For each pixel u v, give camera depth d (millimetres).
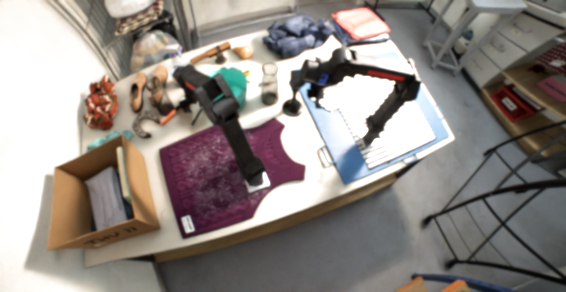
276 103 1160
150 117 1107
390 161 1042
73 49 1135
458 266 1574
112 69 1723
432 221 1757
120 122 1105
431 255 1630
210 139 1059
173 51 977
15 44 829
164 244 877
